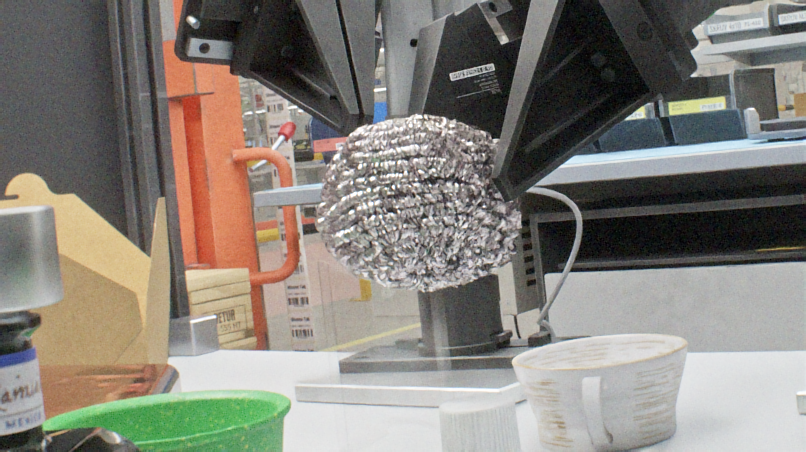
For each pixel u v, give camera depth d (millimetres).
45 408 545
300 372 1128
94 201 1297
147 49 1338
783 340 1875
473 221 508
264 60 624
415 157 513
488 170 510
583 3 528
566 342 821
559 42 534
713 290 1933
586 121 534
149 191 1309
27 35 1249
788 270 1869
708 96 2592
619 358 818
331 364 1157
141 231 1325
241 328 2251
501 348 999
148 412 452
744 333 1908
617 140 2500
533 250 2102
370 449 803
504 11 612
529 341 989
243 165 2539
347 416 915
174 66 2376
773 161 1797
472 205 500
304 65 621
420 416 891
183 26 631
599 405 698
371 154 502
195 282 2174
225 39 642
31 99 1245
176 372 643
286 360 1205
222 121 2504
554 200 2264
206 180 2458
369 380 971
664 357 735
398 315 2259
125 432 446
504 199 508
